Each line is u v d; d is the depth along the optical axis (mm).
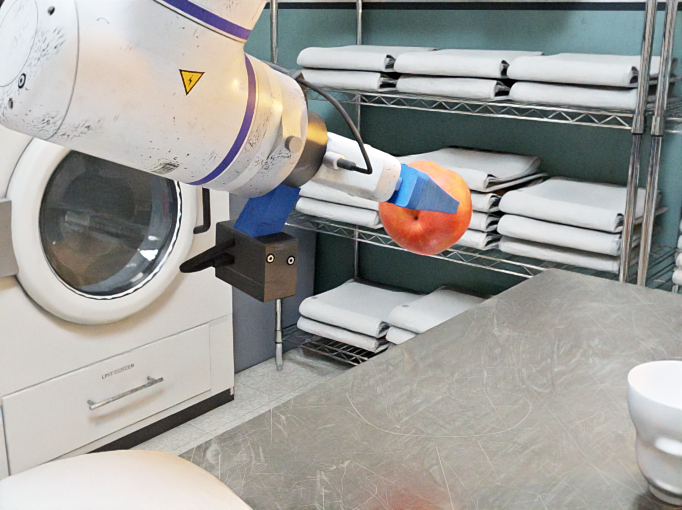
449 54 2541
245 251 622
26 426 2114
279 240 615
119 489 397
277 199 625
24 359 2080
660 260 2277
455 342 880
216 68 511
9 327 2032
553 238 2201
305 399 749
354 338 2743
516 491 607
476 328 919
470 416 719
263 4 519
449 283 2968
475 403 743
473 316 955
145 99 491
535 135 2639
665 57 1884
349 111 3092
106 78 471
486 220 2348
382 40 2933
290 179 617
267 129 556
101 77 469
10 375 2058
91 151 512
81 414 2240
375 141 3045
